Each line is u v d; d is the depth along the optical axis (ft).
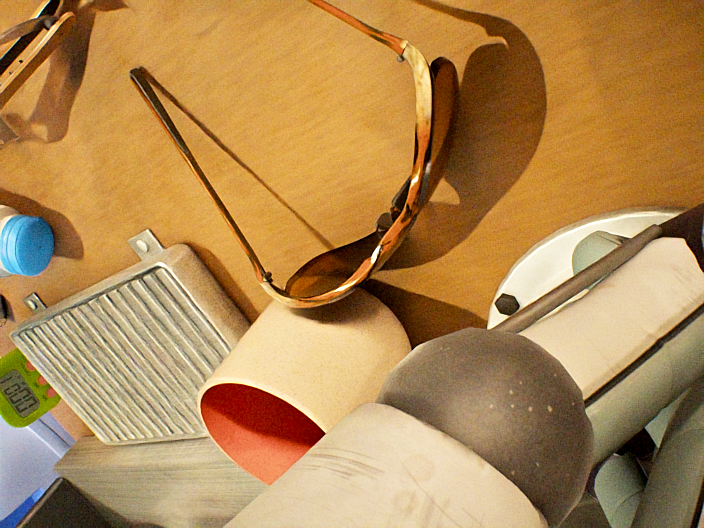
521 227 0.883
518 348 0.203
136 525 1.885
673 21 0.645
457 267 0.972
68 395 1.713
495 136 0.822
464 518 0.165
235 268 1.197
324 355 0.948
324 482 0.177
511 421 0.186
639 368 0.210
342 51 0.845
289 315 1.007
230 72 0.943
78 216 1.325
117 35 0.994
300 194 1.023
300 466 0.192
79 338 1.495
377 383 0.984
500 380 0.191
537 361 0.199
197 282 1.198
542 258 0.879
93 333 1.436
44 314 1.528
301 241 1.082
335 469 0.180
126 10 0.957
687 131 0.707
